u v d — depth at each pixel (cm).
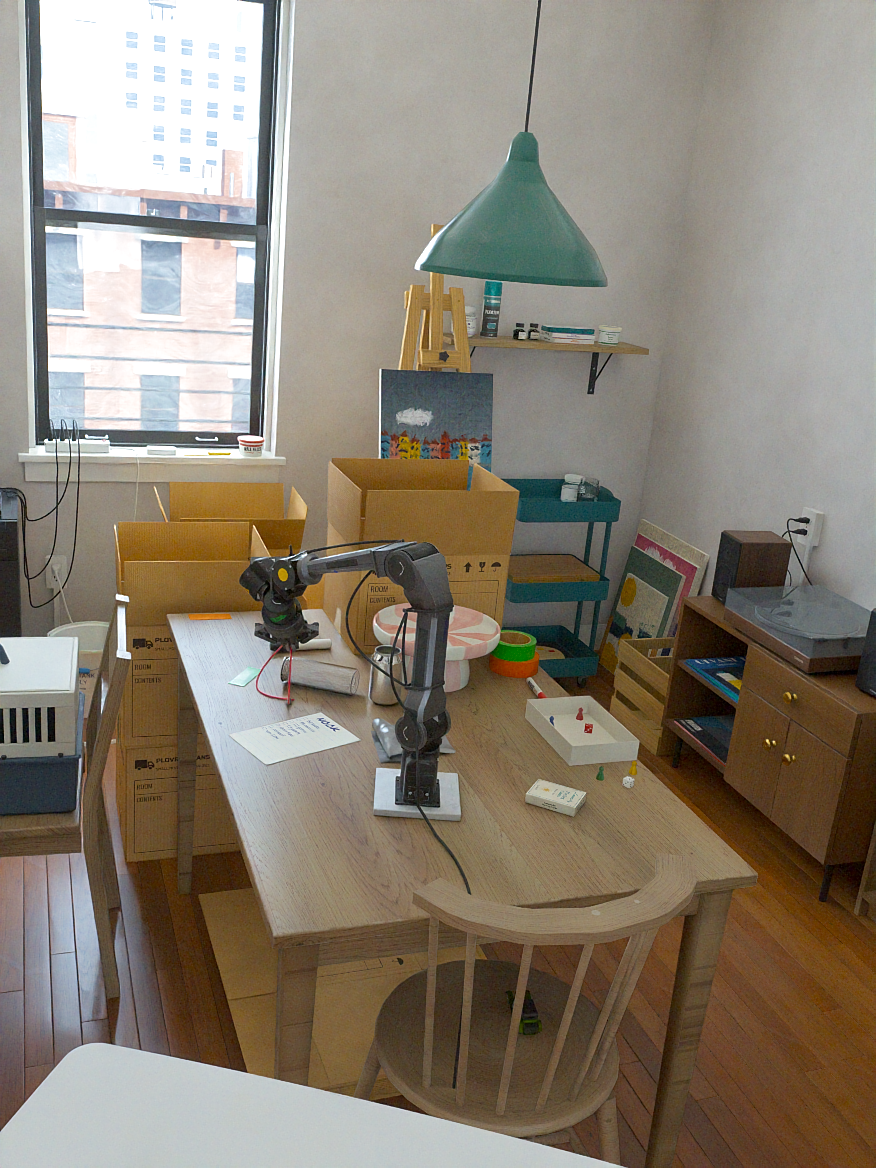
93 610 412.6
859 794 300.4
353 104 384.4
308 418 415.0
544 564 438.8
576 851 186.1
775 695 322.7
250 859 175.6
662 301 445.7
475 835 188.2
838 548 357.9
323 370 411.0
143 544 312.7
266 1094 96.0
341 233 397.1
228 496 406.2
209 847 310.8
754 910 308.6
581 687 444.3
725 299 412.1
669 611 435.1
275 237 398.6
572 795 200.3
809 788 309.5
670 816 200.0
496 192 201.2
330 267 399.7
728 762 345.4
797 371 374.7
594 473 461.1
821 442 364.3
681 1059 197.4
